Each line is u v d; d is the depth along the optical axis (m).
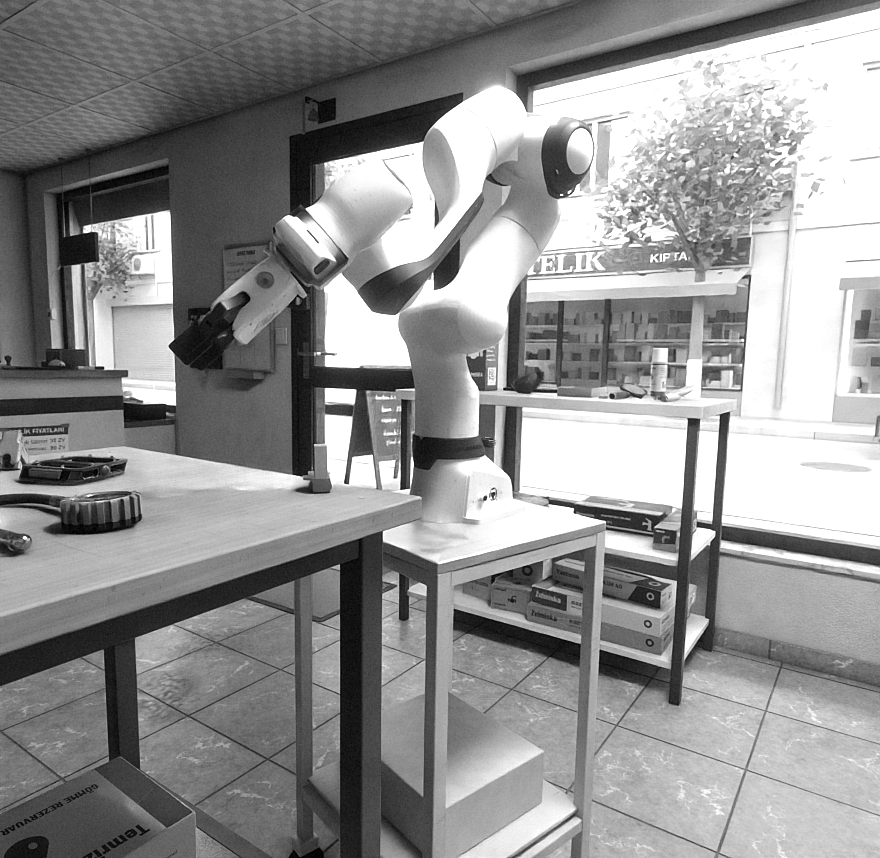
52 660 0.493
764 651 2.234
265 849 1.318
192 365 3.905
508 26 2.574
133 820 0.841
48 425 3.218
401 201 0.813
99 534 0.614
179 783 1.514
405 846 1.046
